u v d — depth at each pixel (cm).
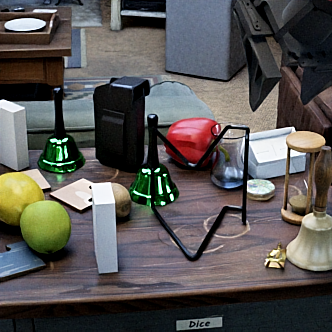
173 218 114.2
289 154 113.4
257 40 88.4
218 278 100.9
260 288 99.8
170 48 405.4
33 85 327.3
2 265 98.8
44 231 100.0
